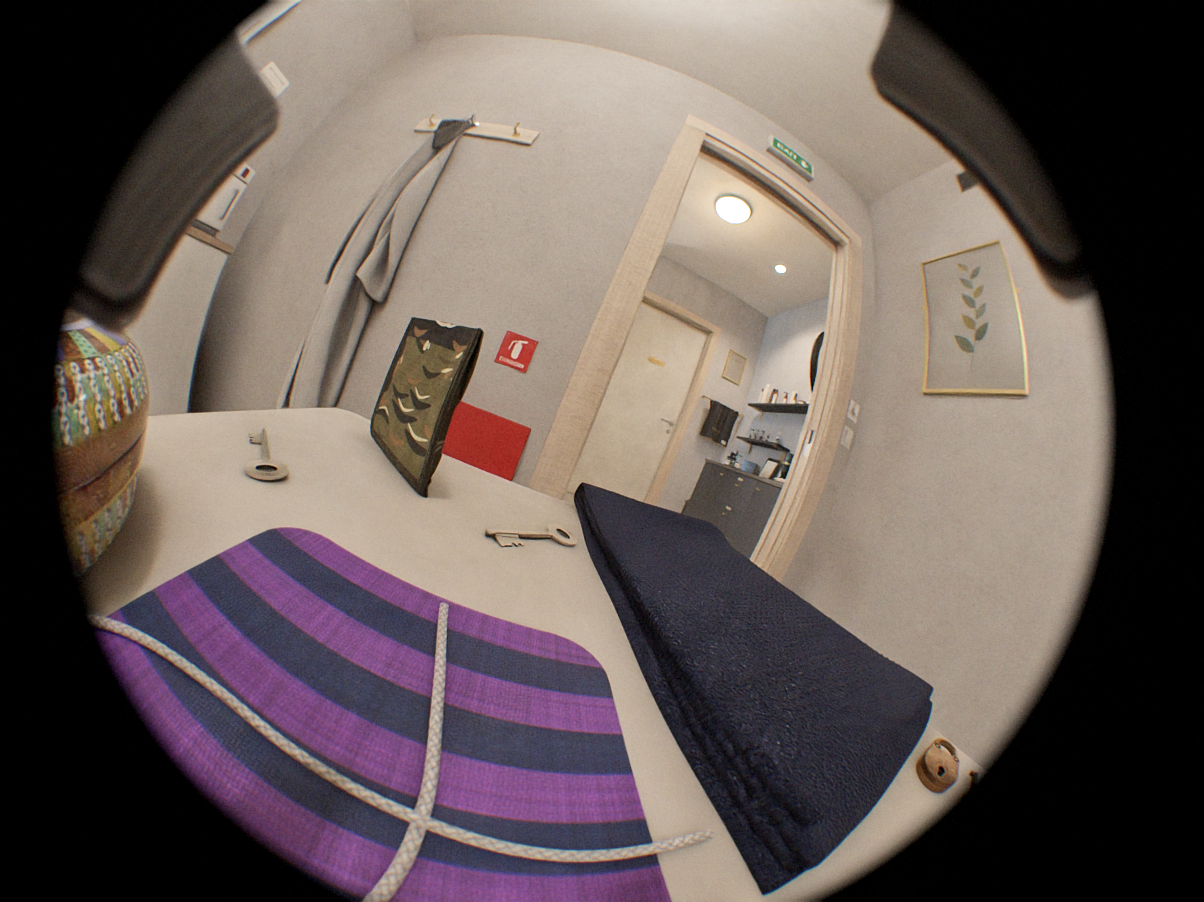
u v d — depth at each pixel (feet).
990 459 1.080
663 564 0.766
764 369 9.144
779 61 1.462
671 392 9.692
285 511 0.361
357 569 0.358
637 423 9.642
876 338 3.175
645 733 0.256
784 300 8.098
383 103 2.124
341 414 1.057
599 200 2.695
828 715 0.214
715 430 9.358
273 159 1.656
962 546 1.184
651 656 0.426
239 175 1.004
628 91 2.561
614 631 0.495
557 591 0.577
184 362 1.323
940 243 1.673
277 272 2.262
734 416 9.433
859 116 1.544
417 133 2.325
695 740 0.237
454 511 0.747
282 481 0.425
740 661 0.375
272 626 0.167
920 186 1.699
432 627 0.333
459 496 0.858
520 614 0.457
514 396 2.767
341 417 1.017
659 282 9.128
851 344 3.141
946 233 1.497
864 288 3.189
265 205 2.034
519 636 0.395
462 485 0.957
